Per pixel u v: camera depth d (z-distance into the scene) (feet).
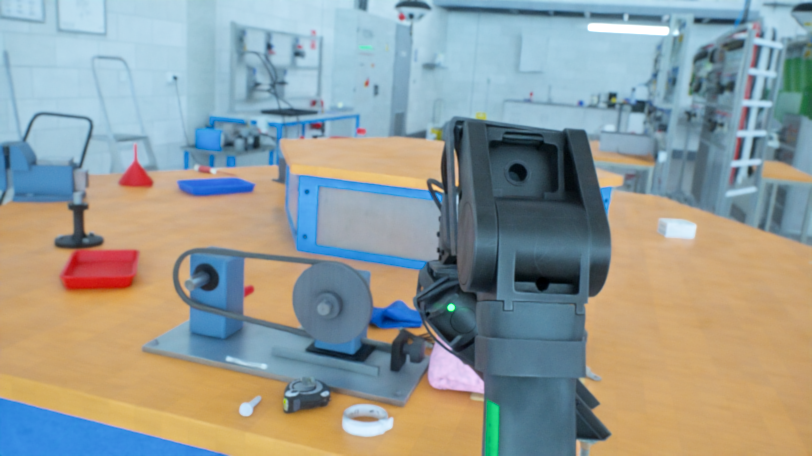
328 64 28.521
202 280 3.555
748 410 3.398
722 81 18.655
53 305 4.101
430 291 2.259
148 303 4.245
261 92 23.377
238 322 3.813
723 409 3.389
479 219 1.356
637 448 2.964
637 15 43.591
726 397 3.526
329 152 6.309
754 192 15.944
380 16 30.778
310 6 26.150
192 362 3.477
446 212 1.998
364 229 5.477
